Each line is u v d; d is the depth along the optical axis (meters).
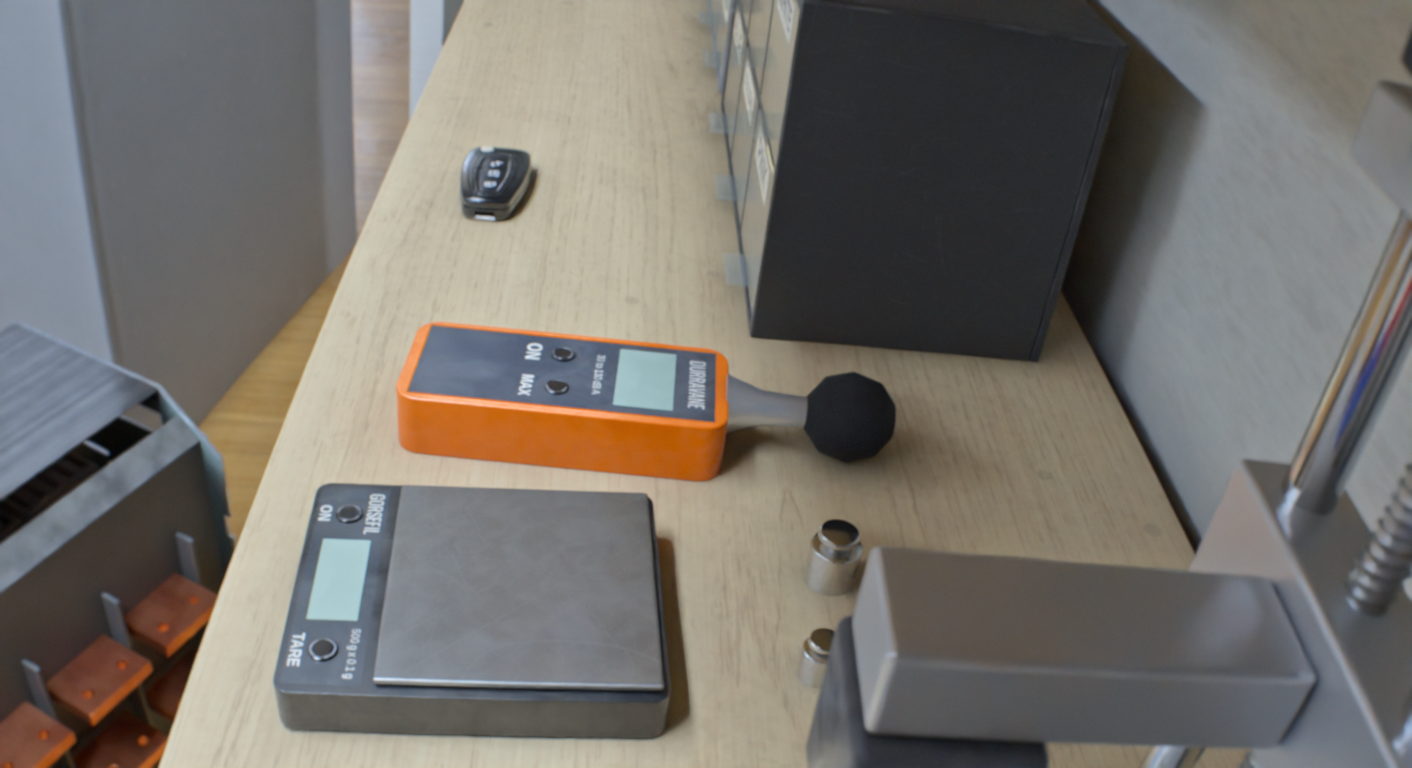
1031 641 0.202
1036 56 0.525
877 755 0.206
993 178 0.561
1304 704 0.207
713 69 0.913
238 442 1.913
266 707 0.391
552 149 0.762
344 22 2.147
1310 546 0.220
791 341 0.611
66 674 1.176
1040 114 0.542
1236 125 0.520
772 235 0.575
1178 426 0.567
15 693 1.123
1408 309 0.201
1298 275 0.467
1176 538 0.522
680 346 0.543
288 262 2.150
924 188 0.563
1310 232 0.459
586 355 0.528
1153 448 0.593
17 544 1.097
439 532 0.436
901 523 0.508
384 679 0.379
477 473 0.501
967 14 0.524
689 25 0.993
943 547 0.499
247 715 0.388
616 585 0.426
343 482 0.486
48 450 1.163
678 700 0.418
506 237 0.663
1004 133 0.547
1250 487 0.236
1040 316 0.608
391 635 0.394
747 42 0.721
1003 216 0.573
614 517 0.454
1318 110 0.453
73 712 1.157
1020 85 0.533
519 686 0.385
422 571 0.419
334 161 2.253
